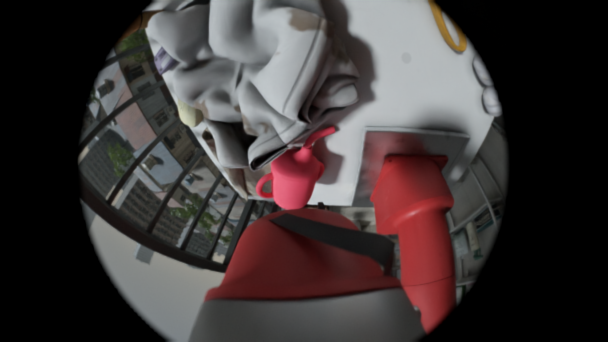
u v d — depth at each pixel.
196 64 0.104
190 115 0.177
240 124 0.175
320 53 0.068
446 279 0.055
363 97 0.140
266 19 0.062
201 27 0.064
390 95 0.127
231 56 0.089
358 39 0.094
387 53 0.094
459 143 0.116
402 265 0.118
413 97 0.117
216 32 0.066
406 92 0.117
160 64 0.114
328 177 0.257
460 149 0.121
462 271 0.267
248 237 0.058
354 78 0.102
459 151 0.124
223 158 0.146
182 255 0.224
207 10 0.055
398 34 0.074
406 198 0.139
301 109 0.095
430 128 0.135
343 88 0.102
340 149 0.204
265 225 0.062
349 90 0.104
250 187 0.343
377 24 0.075
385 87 0.123
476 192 0.352
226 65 0.115
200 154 0.332
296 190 0.181
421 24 0.053
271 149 0.133
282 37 0.063
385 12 0.062
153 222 0.185
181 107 0.167
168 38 0.052
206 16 0.058
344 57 0.078
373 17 0.071
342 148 0.202
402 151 0.163
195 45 0.082
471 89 0.065
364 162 0.195
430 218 0.113
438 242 0.089
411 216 0.136
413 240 0.117
